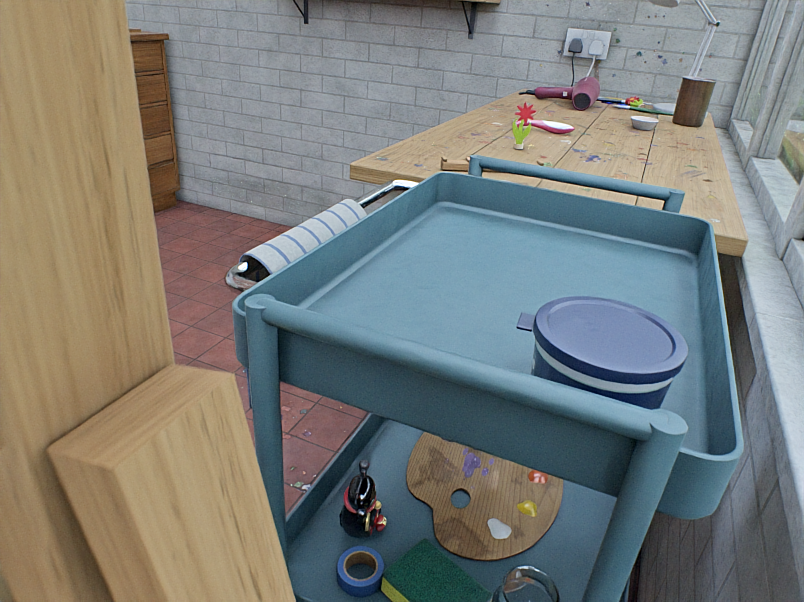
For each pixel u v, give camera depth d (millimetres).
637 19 1934
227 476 147
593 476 361
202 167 2993
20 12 99
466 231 761
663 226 741
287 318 388
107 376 139
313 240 599
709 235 677
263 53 2574
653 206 921
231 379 146
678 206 732
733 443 345
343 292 583
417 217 787
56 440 129
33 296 115
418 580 606
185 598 136
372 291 590
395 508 733
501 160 807
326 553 667
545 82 2138
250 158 2842
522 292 610
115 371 141
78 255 123
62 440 127
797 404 547
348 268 626
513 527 713
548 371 408
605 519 738
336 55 2435
